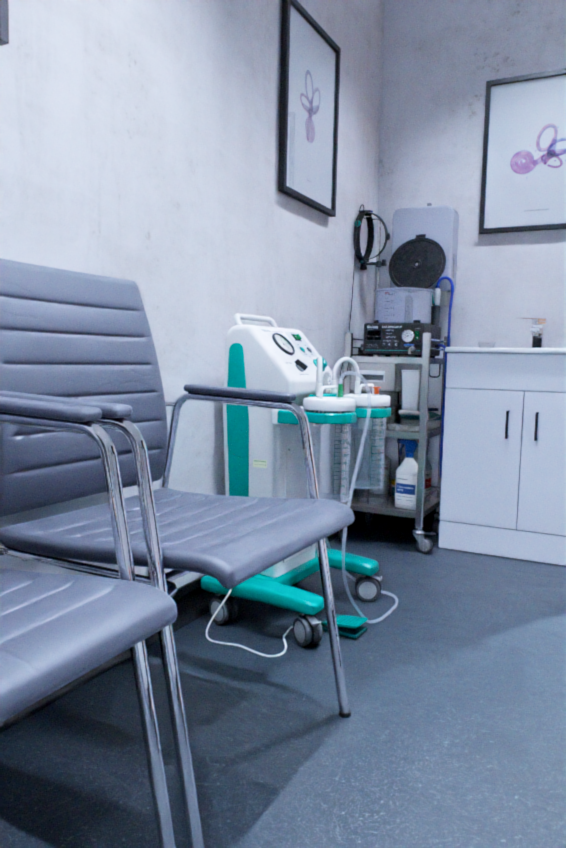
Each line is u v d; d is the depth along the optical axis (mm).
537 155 2784
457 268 2977
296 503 1330
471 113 2902
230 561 956
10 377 1164
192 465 1907
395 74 3035
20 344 1198
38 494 1222
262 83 2118
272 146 2200
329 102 2536
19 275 1243
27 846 1020
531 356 2505
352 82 2760
